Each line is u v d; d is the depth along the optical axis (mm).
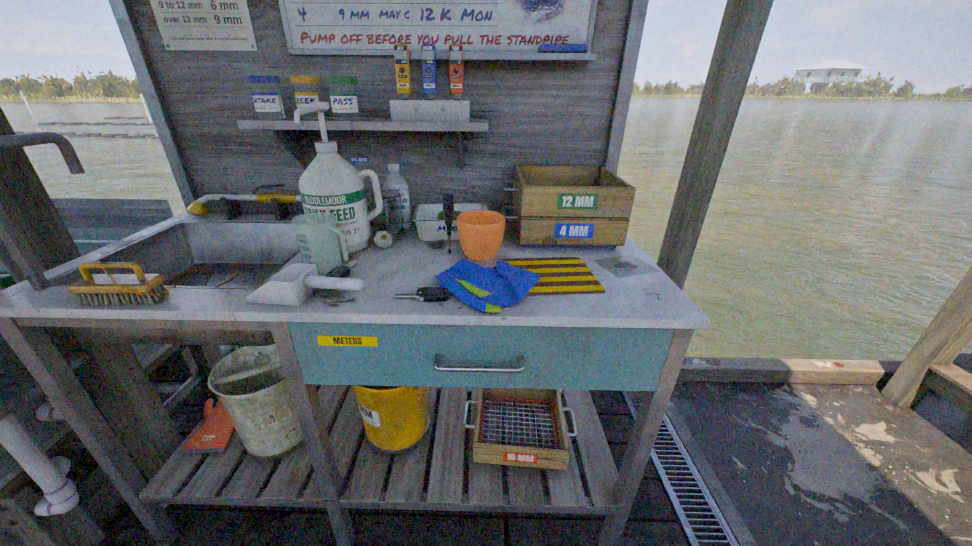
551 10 953
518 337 714
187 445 1120
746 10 1009
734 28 1033
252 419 1001
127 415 1099
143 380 1126
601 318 681
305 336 724
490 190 1186
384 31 982
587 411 1274
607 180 1053
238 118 1100
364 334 718
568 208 909
